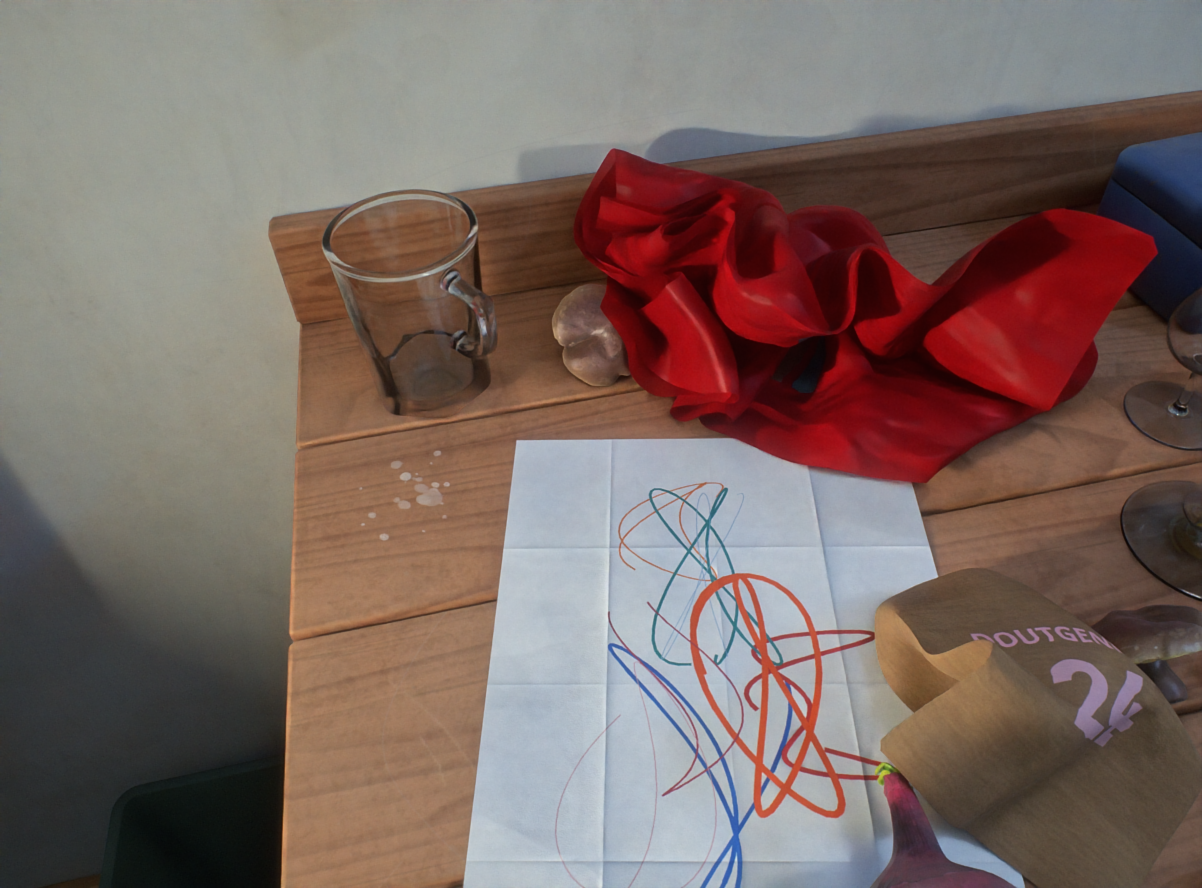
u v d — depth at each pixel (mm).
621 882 353
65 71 478
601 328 534
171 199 537
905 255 632
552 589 447
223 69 495
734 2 531
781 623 431
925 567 451
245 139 523
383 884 355
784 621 431
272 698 900
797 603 438
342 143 537
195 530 723
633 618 434
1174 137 588
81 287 562
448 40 510
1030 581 445
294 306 581
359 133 535
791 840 362
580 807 373
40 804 937
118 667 816
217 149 523
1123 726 358
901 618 383
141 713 870
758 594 442
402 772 385
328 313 589
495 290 605
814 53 563
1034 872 350
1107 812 358
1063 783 362
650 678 412
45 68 475
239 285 585
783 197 605
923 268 621
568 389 546
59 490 666
